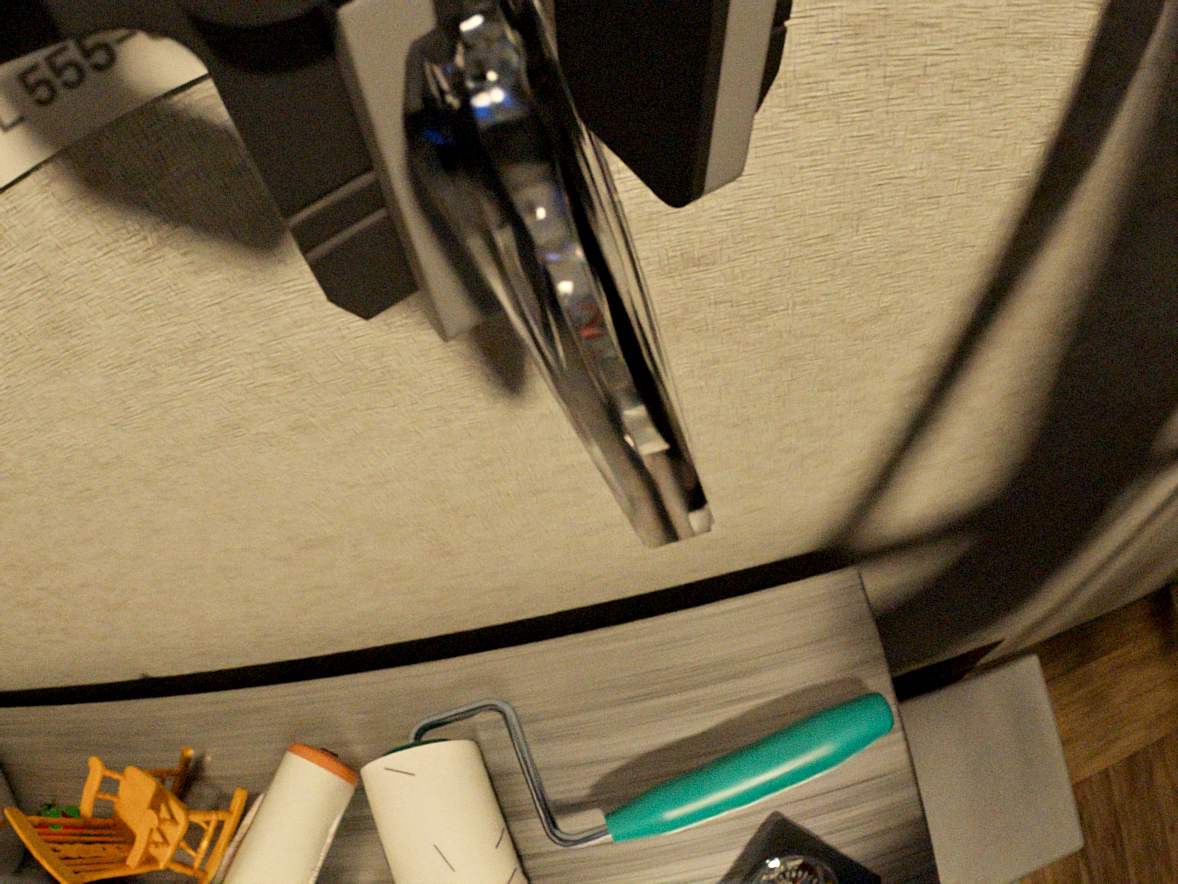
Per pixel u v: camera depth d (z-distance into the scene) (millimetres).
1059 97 130
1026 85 127
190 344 153
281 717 312
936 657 777
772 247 163
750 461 251
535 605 336
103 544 223
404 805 242
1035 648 1035
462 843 236
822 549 345
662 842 266
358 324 160
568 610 351
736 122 61
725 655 299
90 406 162
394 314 160
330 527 239
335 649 350
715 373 202
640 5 54
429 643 362
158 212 120
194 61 95
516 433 210
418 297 65
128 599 265
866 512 315
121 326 142
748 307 180
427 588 298
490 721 300
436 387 185
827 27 114
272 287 145
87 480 188
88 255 123
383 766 251
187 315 145
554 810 278
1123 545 549
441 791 246
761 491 274
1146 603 1022
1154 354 243
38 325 134
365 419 191
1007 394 246
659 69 58
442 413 196
